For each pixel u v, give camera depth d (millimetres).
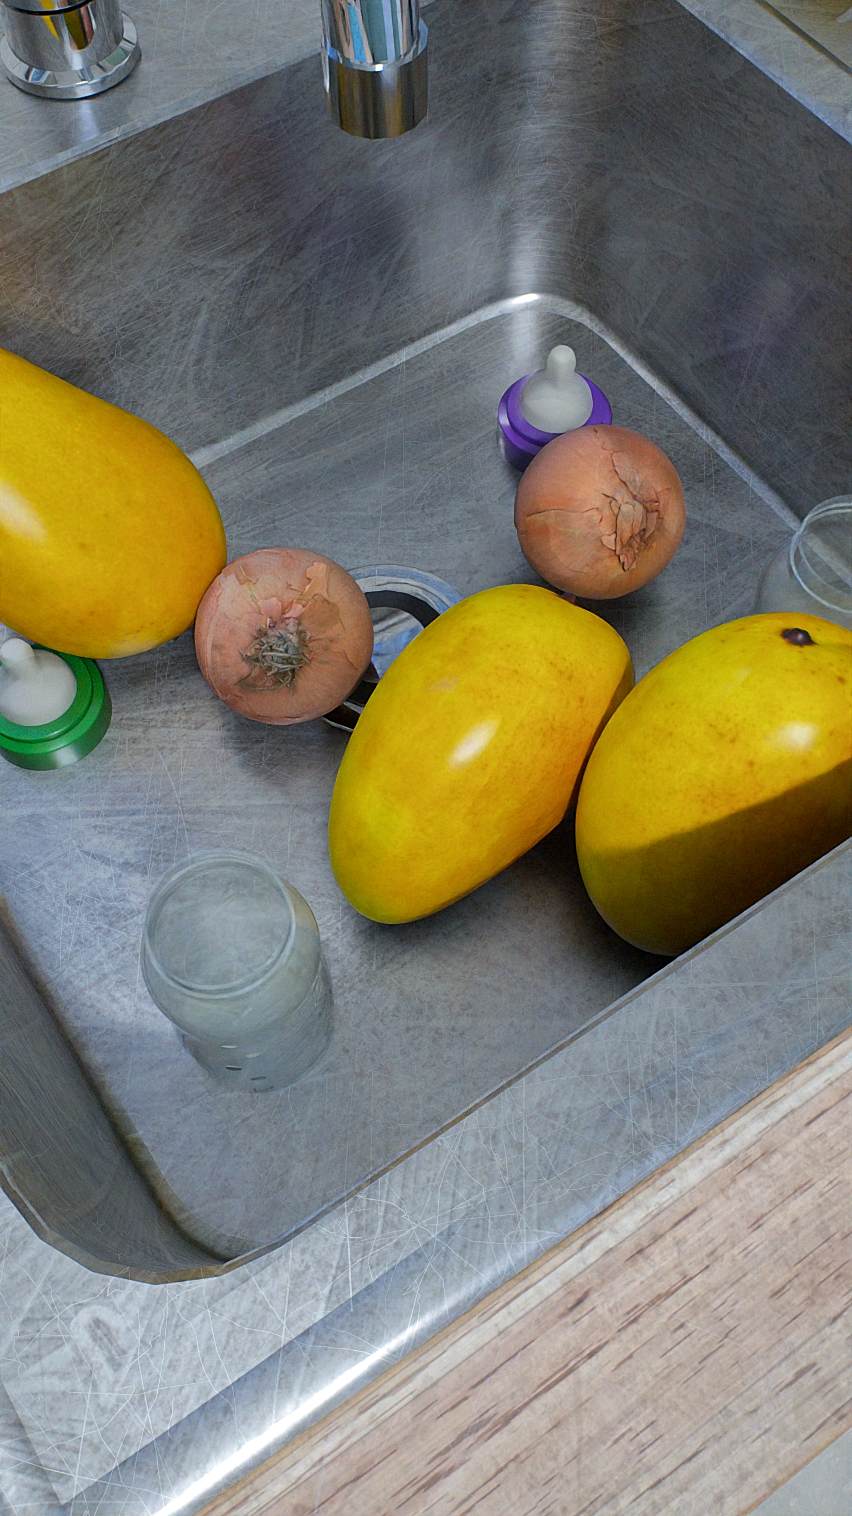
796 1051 332
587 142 604
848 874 354
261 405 638
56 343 542
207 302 572
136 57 504
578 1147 322
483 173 611
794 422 588
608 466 542
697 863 446
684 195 577
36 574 501
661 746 437
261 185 544
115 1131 489
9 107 496
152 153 504
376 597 601
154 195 518
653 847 448
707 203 567
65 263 517
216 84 501
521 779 468
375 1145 492
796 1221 317
